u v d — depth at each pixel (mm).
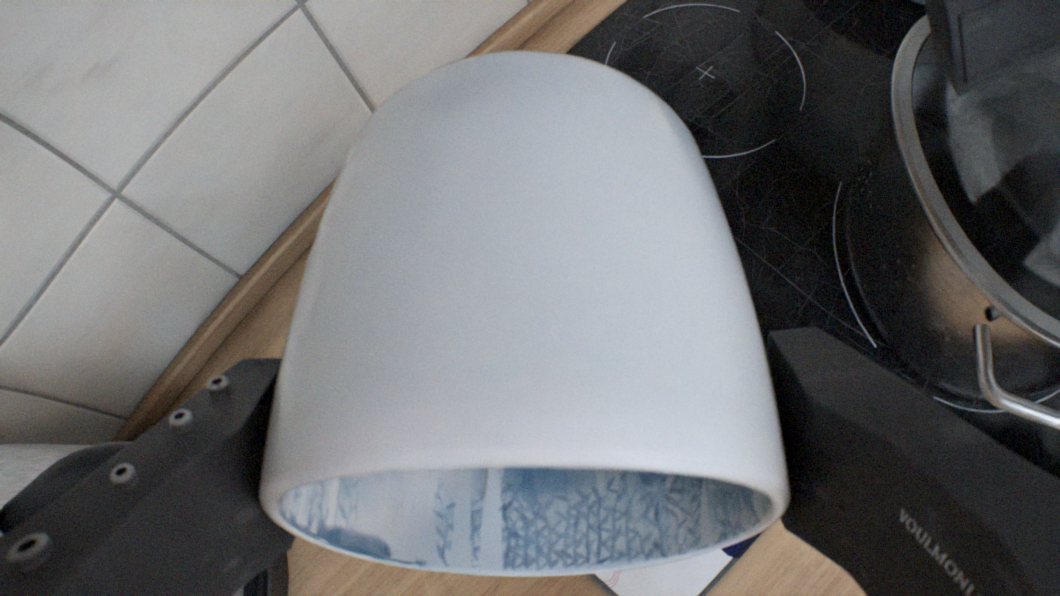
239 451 77
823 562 285
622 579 301
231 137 319
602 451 55
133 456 70
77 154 242
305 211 402
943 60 74
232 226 363
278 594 319
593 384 59
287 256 404
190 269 354
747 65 400
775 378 90
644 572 301
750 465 62
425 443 55
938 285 236
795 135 373
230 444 76
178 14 242
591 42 431
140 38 234
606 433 56
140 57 240
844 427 72
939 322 250
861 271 312
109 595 55
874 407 72
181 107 279
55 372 301
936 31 69
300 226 399
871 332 320
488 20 419
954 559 54
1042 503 51
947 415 68
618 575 302
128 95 248
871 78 379
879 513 68
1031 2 56
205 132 302
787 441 85
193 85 277
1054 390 281
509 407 57
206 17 256
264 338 398
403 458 55
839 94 379
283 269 408
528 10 431
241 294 390
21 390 286
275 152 354
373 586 325
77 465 186
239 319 402
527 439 55
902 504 63
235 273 390
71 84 219
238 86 301
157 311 350
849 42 393
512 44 438
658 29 425
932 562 58
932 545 58
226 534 76
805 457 79
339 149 396
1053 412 191
